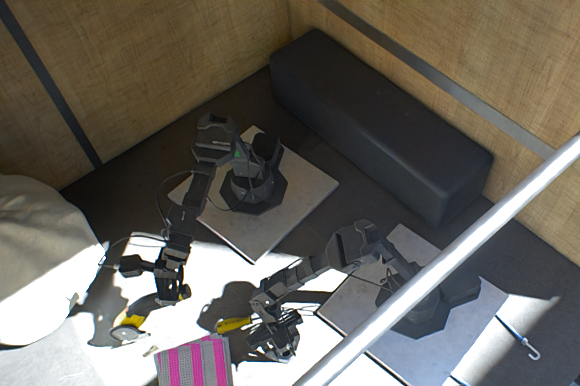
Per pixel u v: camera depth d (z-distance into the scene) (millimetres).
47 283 1399
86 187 1830
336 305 1585
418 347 1519
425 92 1712
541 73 1341
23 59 1472
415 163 1623
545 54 1299
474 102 1569
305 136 1936
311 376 826
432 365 1493
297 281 1312
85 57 1589
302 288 1635
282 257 1690
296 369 1509
